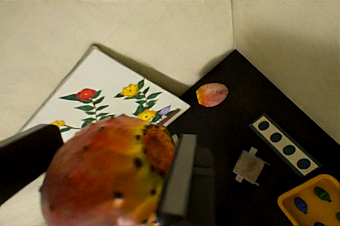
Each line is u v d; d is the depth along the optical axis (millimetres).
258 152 345
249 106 365
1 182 62
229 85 390
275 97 346
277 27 201
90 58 180
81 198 53
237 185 353
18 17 125
